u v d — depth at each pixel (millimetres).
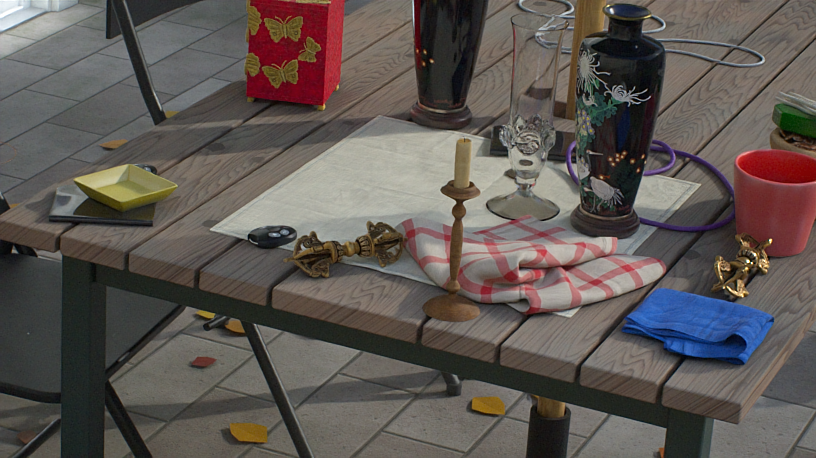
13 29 5496
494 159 2849
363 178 2762
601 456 3721
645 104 2574
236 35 5562
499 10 3435
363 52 3199
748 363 2367
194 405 3790
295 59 2949
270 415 3776
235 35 5561
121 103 5077
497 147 2865
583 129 2601
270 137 2873
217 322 3614
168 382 3860
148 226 2591
